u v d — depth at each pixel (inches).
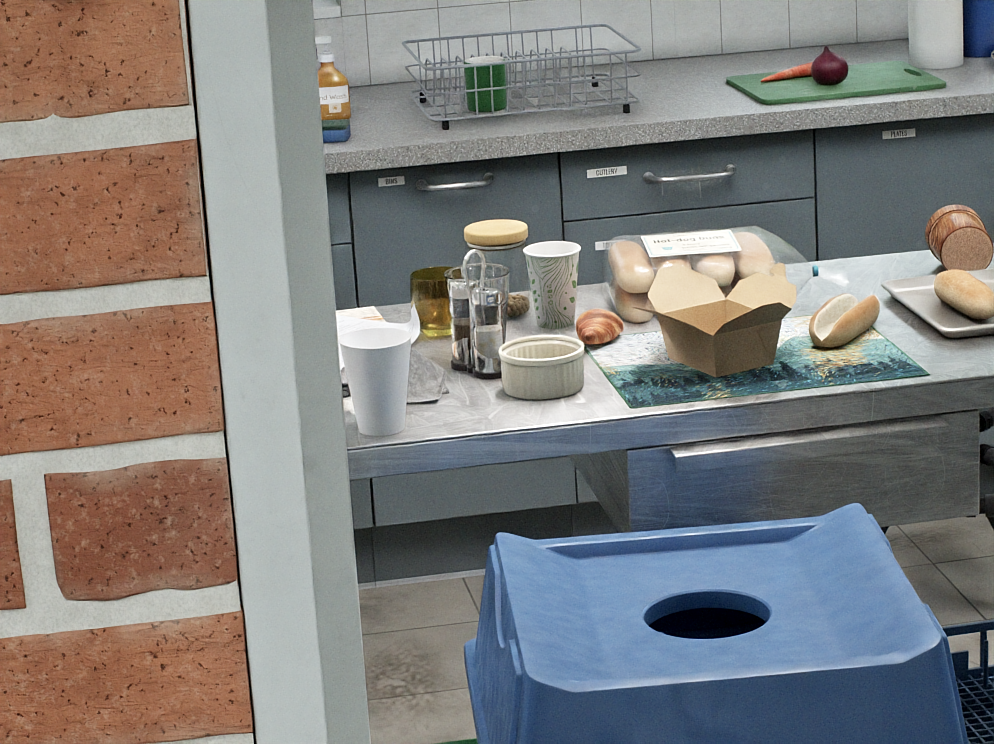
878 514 132.42
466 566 203.75
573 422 127.82
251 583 41.77
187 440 41.03
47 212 39.49
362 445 126.26
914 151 197.85
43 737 41.88
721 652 107.58
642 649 108.38
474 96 193.93
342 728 55.95
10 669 41.46
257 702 42.38
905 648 104.62
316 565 54.77
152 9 38.93
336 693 55.69
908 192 198.71
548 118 195.45
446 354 139.94
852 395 130.04
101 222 39.68
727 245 144.58
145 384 40.53
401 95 207.27
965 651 160.16
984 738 152.01
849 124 194.64
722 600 114.30
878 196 198.36
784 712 103.65
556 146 191.13
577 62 205.89
